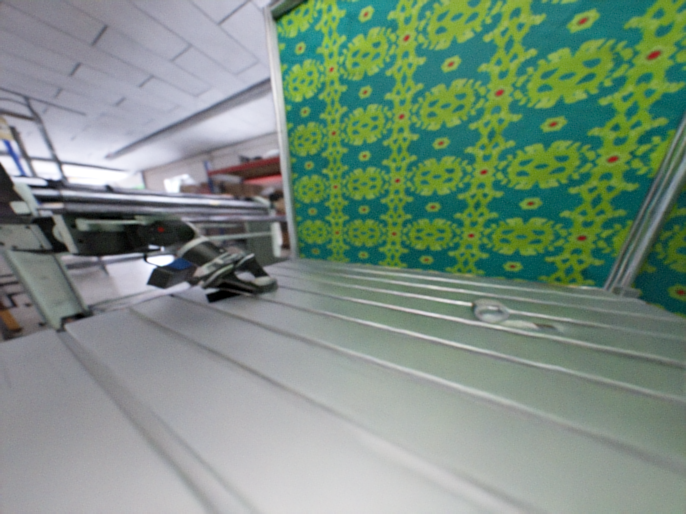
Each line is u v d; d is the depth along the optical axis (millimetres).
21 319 1459
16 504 89
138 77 3124
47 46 2550
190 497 91
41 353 192
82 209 1100
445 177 389
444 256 435
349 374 161
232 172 5315
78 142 5630
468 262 417
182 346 200
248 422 124
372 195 466
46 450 110
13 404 138
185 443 113
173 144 5880
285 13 430
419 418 125
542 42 285
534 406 131
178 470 107
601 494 90
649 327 221
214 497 97
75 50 2616
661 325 224
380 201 462
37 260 869
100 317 263
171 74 3073
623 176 289
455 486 99
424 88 361
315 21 408
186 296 331
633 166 282
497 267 396
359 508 86
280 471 99
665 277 264
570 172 312
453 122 358
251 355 185
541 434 114
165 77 3135
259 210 2189
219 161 6487
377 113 409
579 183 311
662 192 266
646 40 248
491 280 390
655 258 279
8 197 271
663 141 265
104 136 5262
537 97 303
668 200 267
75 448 111
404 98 380
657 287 272
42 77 3095
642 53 252
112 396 145
